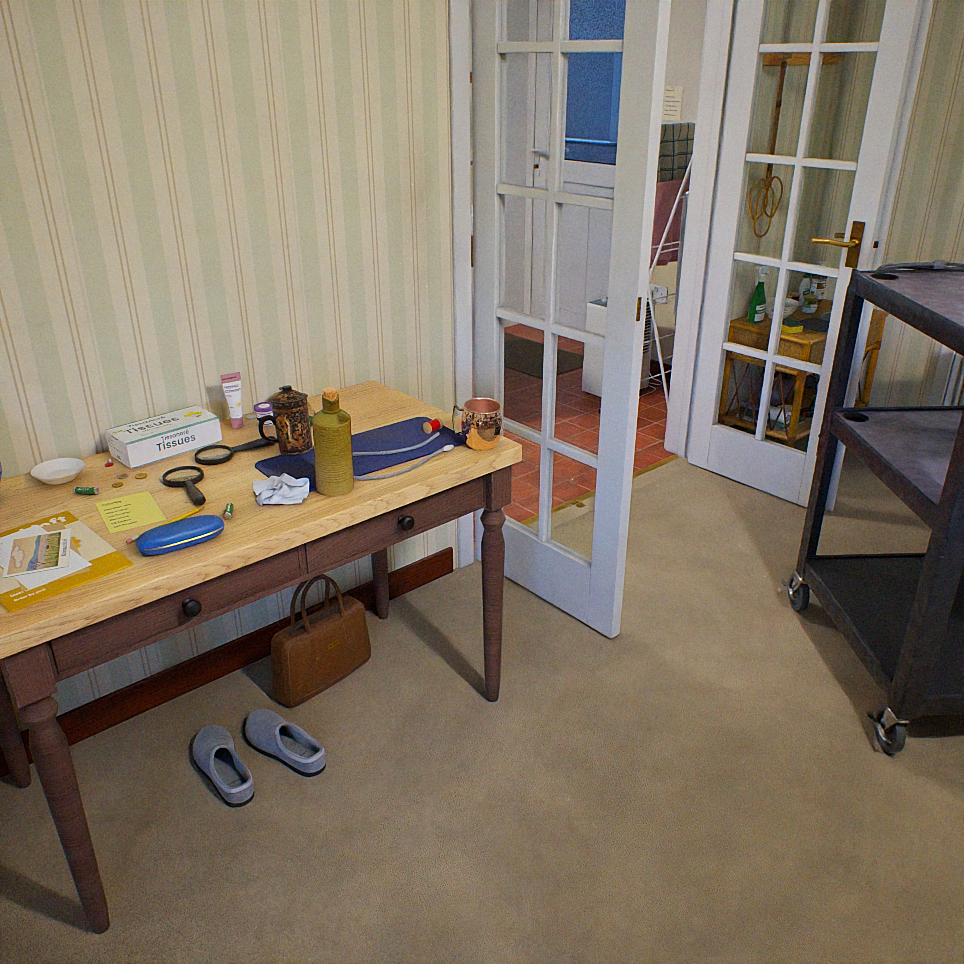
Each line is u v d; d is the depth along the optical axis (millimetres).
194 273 2025
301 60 2024
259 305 2160
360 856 1899
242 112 1974
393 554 2749
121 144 1829
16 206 1740
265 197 2077
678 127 3860
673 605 2758
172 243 1968
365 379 2450
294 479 1839
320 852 1909
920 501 1952
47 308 1840
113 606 1476
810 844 1923
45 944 1713
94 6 1714
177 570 1539
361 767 2136
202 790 2071
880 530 3187
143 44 1794
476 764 2144
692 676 2443
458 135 2364
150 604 1564
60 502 1776
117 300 1930
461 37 2268
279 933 1733
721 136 3195
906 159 3422
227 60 1914
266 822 1984
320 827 1971
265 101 2000
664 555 3034
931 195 3391
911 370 3649
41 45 1677
